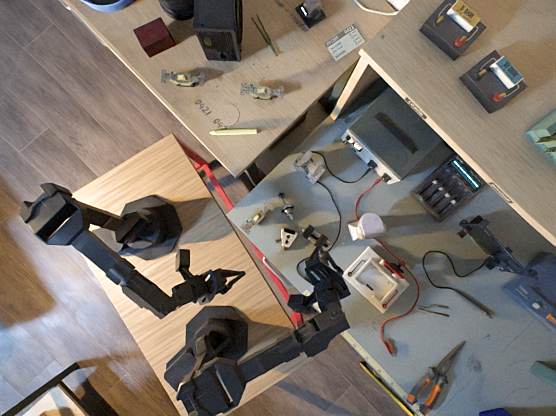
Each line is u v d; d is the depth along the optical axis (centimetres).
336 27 90.3
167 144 117.4
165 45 88.1
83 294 178.4
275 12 90.4
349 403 177.0
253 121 89.8
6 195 179.6
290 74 90.0
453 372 100.1
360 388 177.2
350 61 90.1
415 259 100.9
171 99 89.9
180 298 77.8
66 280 178.5
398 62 59.8
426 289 100.7
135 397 177.2
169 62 90.1
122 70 181.0
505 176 59.3
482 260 100.9
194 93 89.9
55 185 73.9
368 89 102.0
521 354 100.3
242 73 90.0
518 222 101.1
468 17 56.2
